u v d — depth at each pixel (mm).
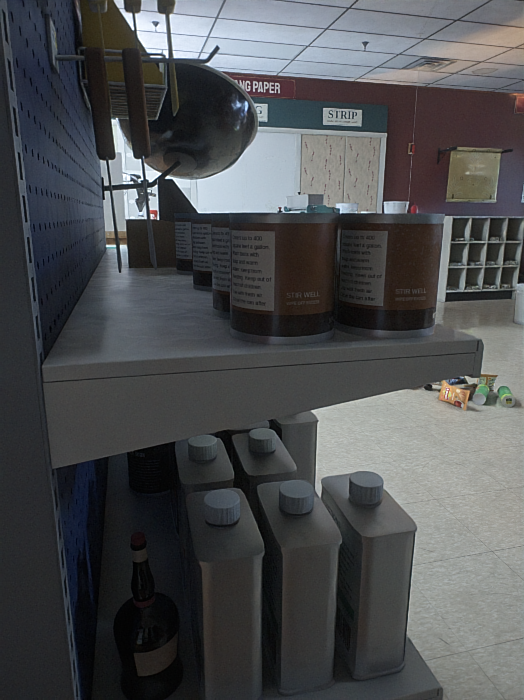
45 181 411
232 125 1447
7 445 342
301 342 395
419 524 1701
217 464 605
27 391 337
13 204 308
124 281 760
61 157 527
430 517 1741
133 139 513
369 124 5804
